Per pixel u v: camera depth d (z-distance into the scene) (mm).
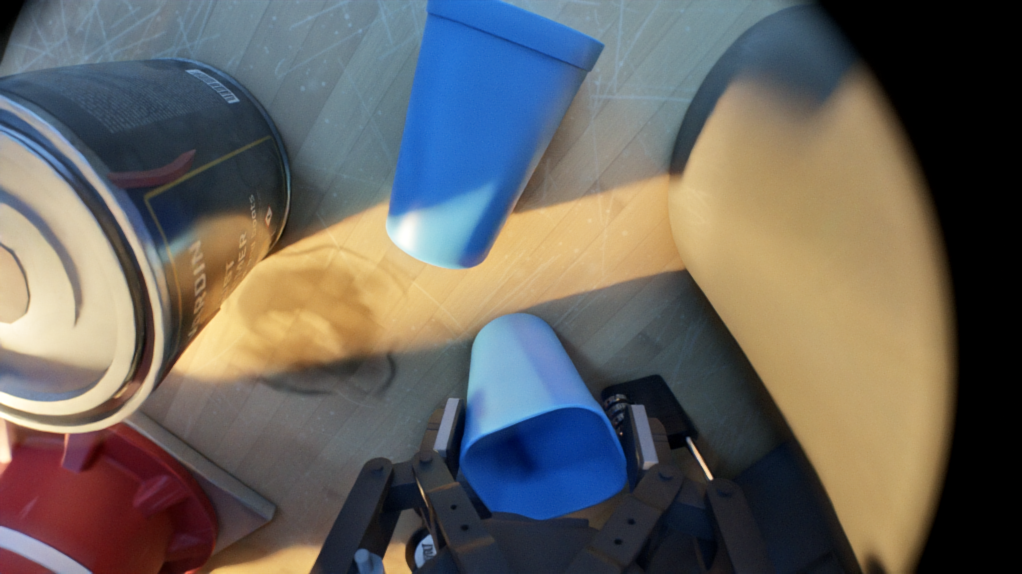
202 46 193
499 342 236
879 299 78
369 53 195
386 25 189
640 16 182
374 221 238
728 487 145
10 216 109
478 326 270
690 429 241
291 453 333
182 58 193
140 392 137
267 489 356
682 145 198
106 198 104
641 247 240
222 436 326
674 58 190
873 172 83
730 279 151
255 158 184
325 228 240
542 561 135
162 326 123
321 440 325
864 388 81
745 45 168
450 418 199
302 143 217
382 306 265
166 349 129
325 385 298
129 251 115
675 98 199
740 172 142
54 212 109
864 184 86
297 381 297
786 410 126
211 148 153
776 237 118
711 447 318
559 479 222
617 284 252
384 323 271
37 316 125
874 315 79
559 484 220
